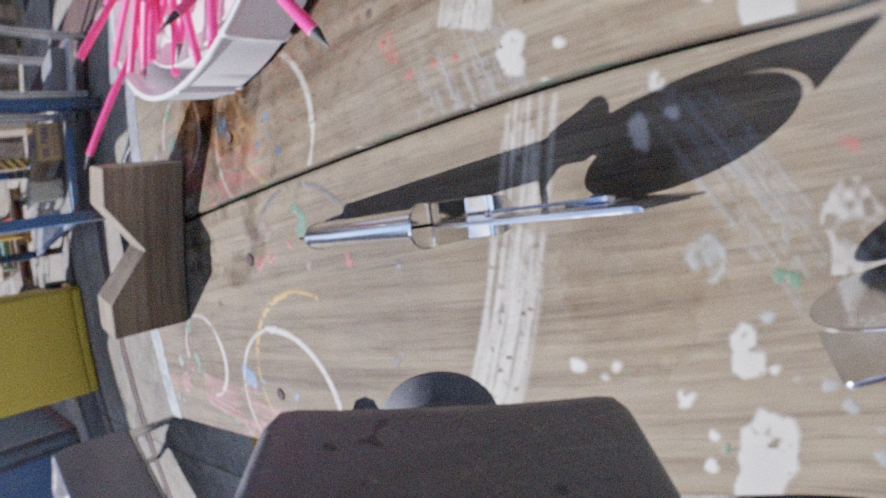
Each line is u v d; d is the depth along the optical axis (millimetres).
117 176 432
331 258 373
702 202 221
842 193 180
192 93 376
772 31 187
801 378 200
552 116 260
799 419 201
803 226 193
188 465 2504
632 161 238
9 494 3851
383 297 348
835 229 184
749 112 201
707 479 233
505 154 279
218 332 493
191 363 546
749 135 203
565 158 259
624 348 254
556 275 271
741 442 220
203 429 2268
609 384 261
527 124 269
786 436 206
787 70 186
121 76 426
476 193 294
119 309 456
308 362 409
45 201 2390
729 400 223
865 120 169
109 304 450
